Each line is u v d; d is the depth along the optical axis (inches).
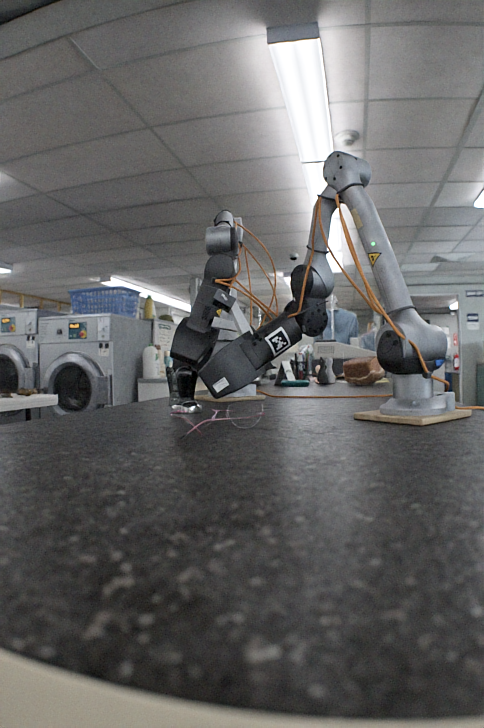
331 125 96.49
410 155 109.87
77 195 135.09
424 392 25.75
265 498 11.68
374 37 64.71
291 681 4.27
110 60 70.26
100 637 5.09
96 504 10.99
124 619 5.60
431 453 16.26
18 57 65.39
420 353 25.77
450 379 360.73
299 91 77.71
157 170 120.58
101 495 11.82
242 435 22.58
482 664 4.09
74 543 8.30
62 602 5.92
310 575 7.03
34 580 6.53
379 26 61.63
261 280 294.26
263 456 17.26
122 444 19.99
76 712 4.15
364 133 99.44
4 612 5.40
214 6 58.35
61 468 14.86
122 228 173.24
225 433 23.33
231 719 3.73
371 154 110.85
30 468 14.60
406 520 9.36
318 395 49.18
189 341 37.75
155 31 63.54
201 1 57.11
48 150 102.58
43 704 4.26
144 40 65.63
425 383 25.79
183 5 57.79
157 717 3.91
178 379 33.31
